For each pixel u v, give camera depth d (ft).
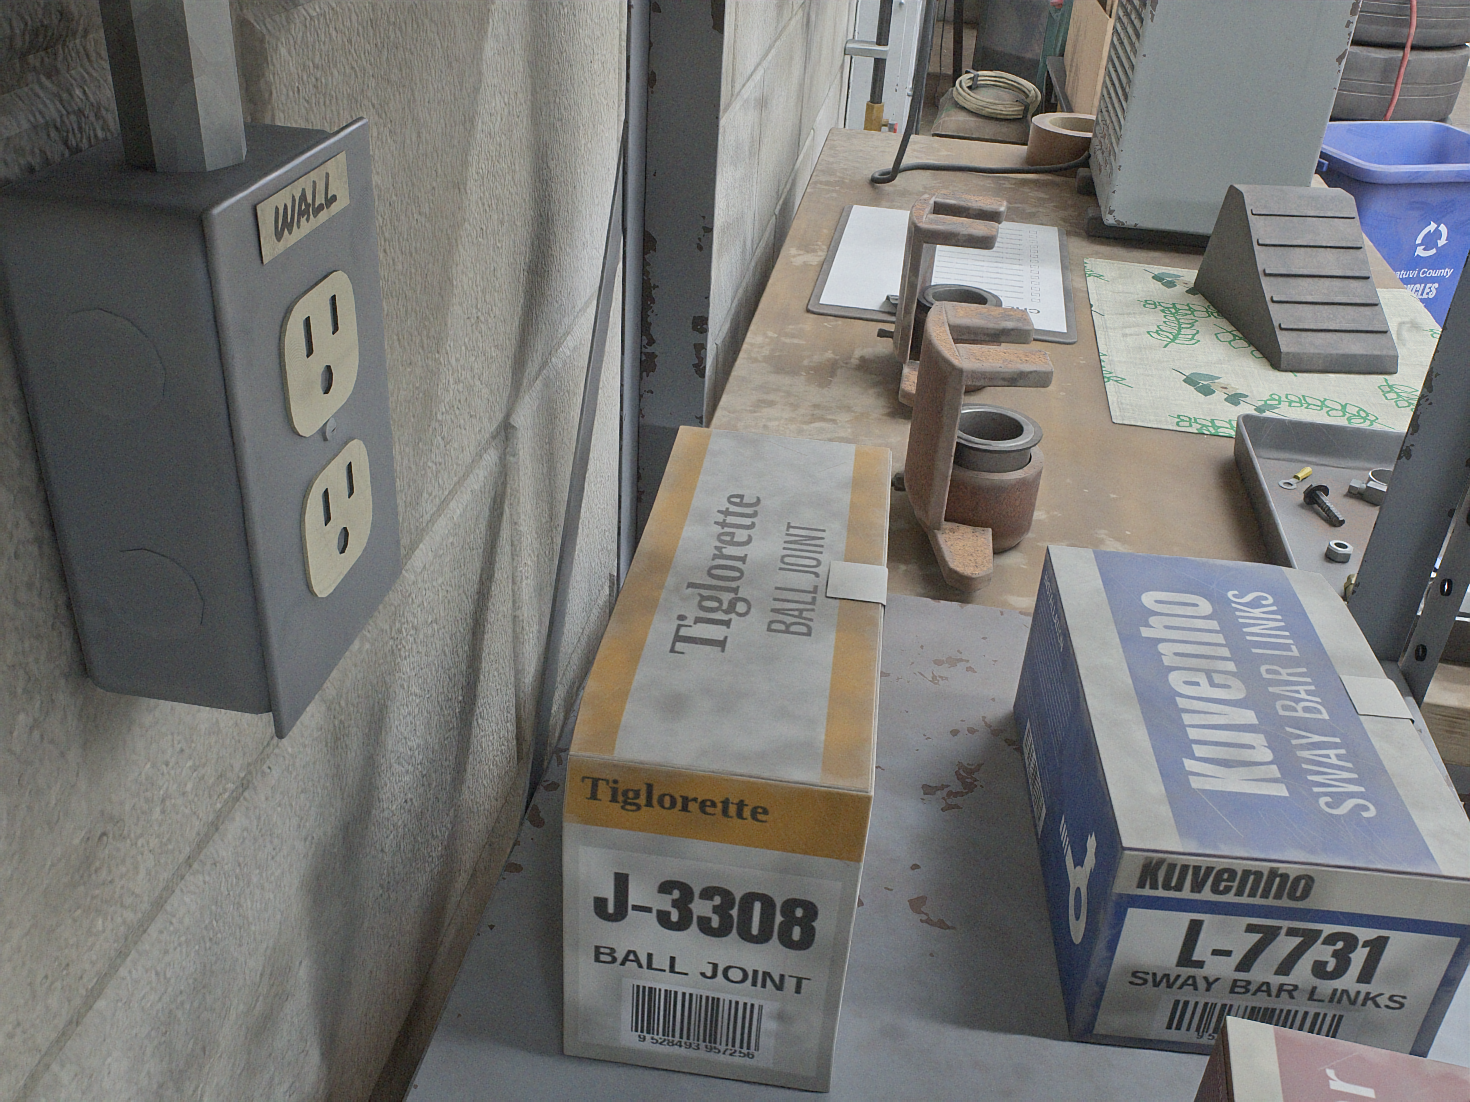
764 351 3.575
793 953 1.379
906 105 16.239
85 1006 1.059
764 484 1.759
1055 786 1.743
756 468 1.795
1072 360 3.642
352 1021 1.639
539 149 1.928
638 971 1.428
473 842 2.072
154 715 1.083
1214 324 3.922
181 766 1.139
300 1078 1.497
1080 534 2.834
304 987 1.474
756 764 1.281
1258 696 1.646
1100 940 1.473
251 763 1.273
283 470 0.895
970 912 1.720
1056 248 4.408
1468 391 2.024
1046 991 1.617
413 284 1.513
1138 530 2.863
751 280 4.644
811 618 1.498
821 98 6.478
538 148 1.923
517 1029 1.527
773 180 4.940
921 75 4.518
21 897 0.937
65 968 1.004
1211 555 2.790
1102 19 9.065
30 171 0.845
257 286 0.827
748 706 1.357
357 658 1.507
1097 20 9.275
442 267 1.598
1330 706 1.637
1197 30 4.114
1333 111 12.847
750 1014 1.434
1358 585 2.210
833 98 7.193
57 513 0.897
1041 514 2.899
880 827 1.845
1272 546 2.736
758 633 1.467
